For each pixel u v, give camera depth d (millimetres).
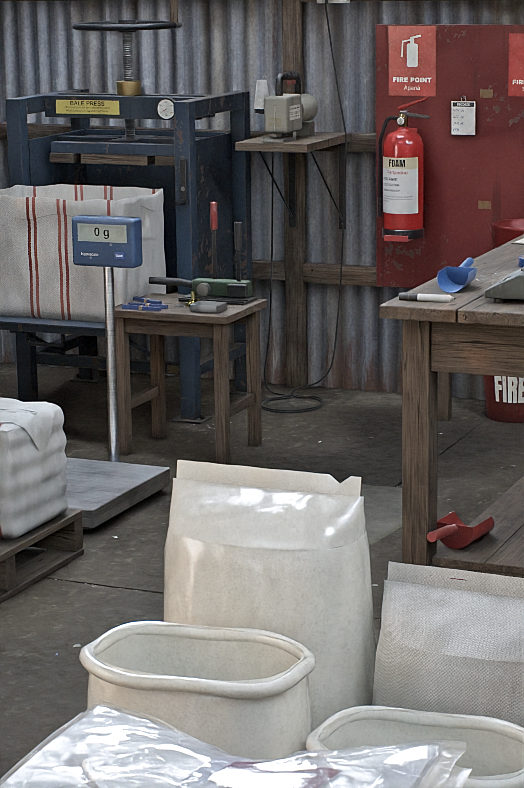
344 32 7311
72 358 7299
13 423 5225
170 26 7072
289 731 3226
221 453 6508
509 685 3305
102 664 3265
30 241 6784
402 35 7143
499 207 7135
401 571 3482
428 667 3358
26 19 7820
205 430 6986
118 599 5182
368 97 7327
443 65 7107
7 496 5219
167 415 7219
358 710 3312
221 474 3576
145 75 7660
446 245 7244
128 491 5929
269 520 3468
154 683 3198
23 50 7846
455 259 7242
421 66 7139
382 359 7521
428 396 4672
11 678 4630
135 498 5975
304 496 3502
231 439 6852
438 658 3347
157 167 7493
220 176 7283
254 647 3411
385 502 6044
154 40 7628
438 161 7189
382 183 7292
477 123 7102
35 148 7237
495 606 3384
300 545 3426
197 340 7069
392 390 7541
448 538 4836
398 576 3485
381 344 7511
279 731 3209
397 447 6708
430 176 7213
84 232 6155
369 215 7420
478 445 6718
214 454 6653
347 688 3483
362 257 7472
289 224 7488
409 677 3382
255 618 3461
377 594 5191
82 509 5740
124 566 5459
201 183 7135
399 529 5766
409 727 3325
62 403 7436
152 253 6876
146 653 3468
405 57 7156
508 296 4601
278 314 7657
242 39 7484
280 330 7671
